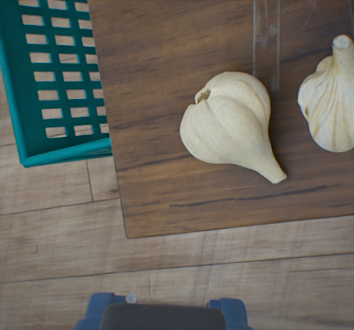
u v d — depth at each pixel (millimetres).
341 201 538
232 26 567
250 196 571
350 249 1414
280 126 555
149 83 605
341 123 485
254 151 532
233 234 1526
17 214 1791
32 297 1788
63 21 1685
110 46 620
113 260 1671
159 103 603
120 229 1656
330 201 542
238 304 257
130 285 1655
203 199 590
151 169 611
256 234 1502
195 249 1570
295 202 554
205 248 1559
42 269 1768
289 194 556
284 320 1488
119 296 260
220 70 575
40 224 1761
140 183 617
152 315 183
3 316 1835
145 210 617
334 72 476
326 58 507
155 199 611
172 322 180
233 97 521
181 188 599
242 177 573
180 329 177
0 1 1222
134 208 621
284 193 558
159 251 1613
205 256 1561
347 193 536
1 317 1839
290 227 1467
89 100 1341
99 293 261
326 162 541
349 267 1418
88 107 1337
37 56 1727
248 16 561
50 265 1756
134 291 1651
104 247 1680
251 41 561
